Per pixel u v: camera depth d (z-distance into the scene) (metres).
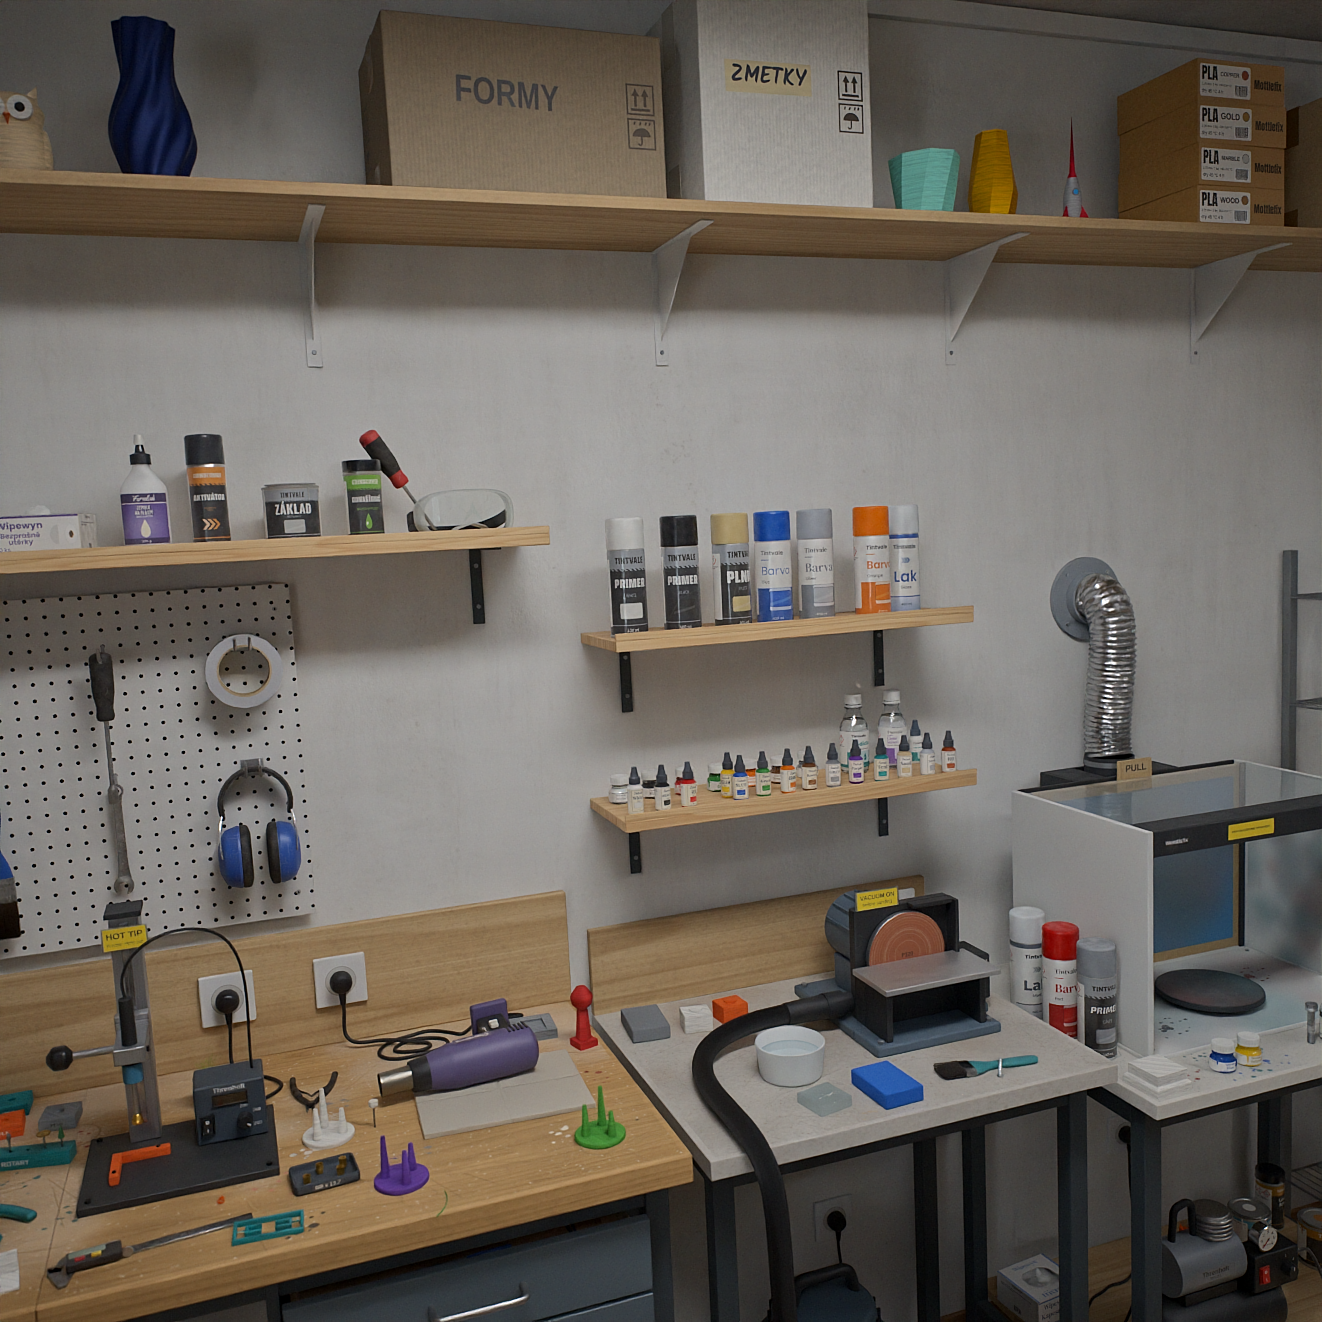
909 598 2.245
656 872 2.261
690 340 2.191
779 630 2.070
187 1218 1.548
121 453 1.891
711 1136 1.768
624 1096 1.819
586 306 2.120
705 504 2.229
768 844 2.335
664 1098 1.892
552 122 1.801
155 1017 1.960
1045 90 2.394
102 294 1.862
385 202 1.743
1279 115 2.273
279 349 1.955
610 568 2.031
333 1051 2.029
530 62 1.782
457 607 2.091
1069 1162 1.983
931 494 2.388
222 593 1.937
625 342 2.150
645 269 2.150
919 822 2.447
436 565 2.072
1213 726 2.684
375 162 1.843
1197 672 2.655
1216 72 2.220
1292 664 2.706
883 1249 2.510
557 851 2.192
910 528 2.232
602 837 2.219
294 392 1.969
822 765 2.360
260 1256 1.459
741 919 2.306
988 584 2.452
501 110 1.773
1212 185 2.240
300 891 2.019
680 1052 2.053
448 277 2.036
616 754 2.213
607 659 2.191
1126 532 2.557
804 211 1.942
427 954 2.103
